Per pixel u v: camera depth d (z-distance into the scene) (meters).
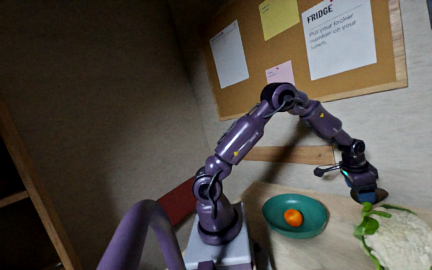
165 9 1.152
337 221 0.610
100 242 0.818
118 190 0.881
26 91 0.688
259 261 0.495
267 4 0.735
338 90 0.655
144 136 0.989
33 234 0.655
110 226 0.849
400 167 0.613
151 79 1.044
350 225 0.582
